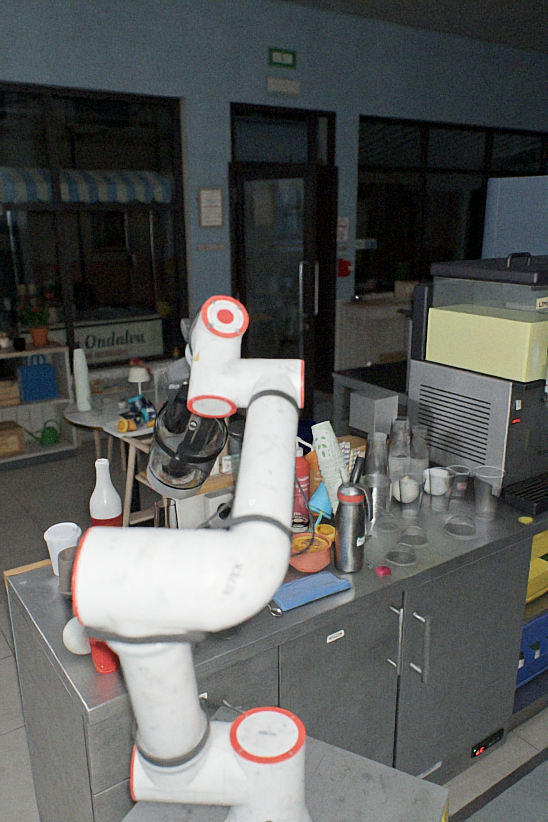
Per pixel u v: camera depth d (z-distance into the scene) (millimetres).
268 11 5557
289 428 985
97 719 1306
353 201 6524
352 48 6100
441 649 1950
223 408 1101
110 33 4905
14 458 4921
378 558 1842
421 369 2356
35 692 1703
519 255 2067
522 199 2650
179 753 974
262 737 1031
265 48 5621
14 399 4879
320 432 1898
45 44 4682
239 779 1002
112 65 4966
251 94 5649
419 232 7267
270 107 5780
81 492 4556
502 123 7426
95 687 1351
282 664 1598
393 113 6541
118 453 5282
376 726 1870
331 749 1286
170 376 1268
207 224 5697
